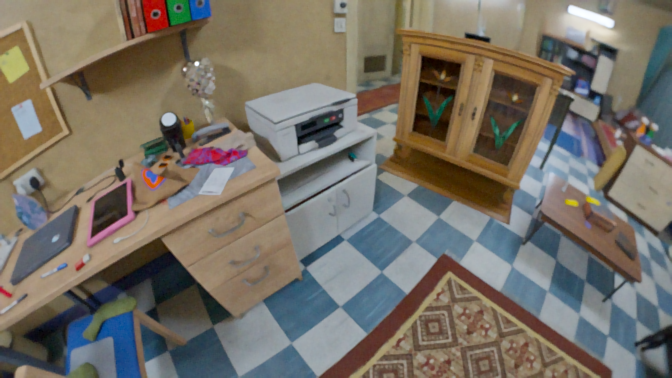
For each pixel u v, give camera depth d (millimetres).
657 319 481
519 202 1551
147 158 708
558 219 971
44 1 240
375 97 3393
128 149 786
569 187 1180
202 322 941
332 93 1036
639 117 1935
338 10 1112
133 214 505
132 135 775
